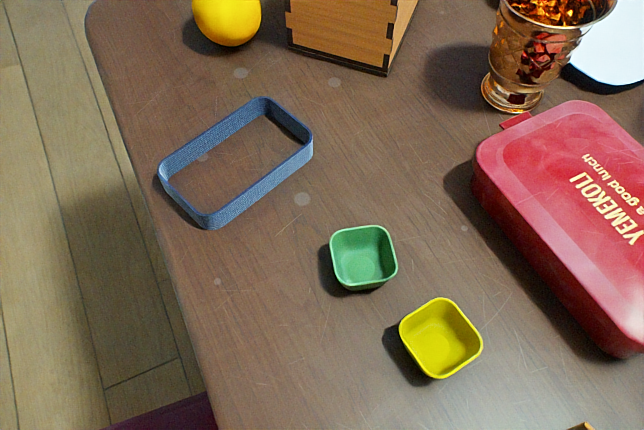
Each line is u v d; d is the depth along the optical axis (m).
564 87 0.534
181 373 1.138
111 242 1.292
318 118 0.515
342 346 0.403
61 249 1.283
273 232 0.451
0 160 1.410
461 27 0.577
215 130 0.483
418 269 0.435
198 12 0.515
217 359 0.398
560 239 0.394
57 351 1.162
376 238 0.433
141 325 1.190
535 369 0.396
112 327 1.188
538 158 0.424
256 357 0.399
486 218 0.459
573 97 0.527
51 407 1.106
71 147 1.433
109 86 0.534
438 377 0.365
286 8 0.515
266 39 0.568
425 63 0.551
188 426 0.639
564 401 0.385
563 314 0.417
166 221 0.457
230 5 0.506
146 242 1.293
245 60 0.552
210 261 0.438
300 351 0.401
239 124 0.503
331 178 0.480
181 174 0.481
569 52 0.451
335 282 0.429
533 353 0.401
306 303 0.420
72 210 1.336
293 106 0.522
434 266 0.436
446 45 0.564
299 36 0.537
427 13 0.588
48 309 1.209
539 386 0.390
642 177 0.416
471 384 0.390
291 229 0.453
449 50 0.560
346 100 0.526
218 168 0.484
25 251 1.280
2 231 1.307
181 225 0.455
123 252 1.279
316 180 0.478
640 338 0.358
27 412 1.102
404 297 0.423
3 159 1.412
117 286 1.236
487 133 0.505
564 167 0.419
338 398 0.384
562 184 0.411
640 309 0.364
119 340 1.173
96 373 1.139
